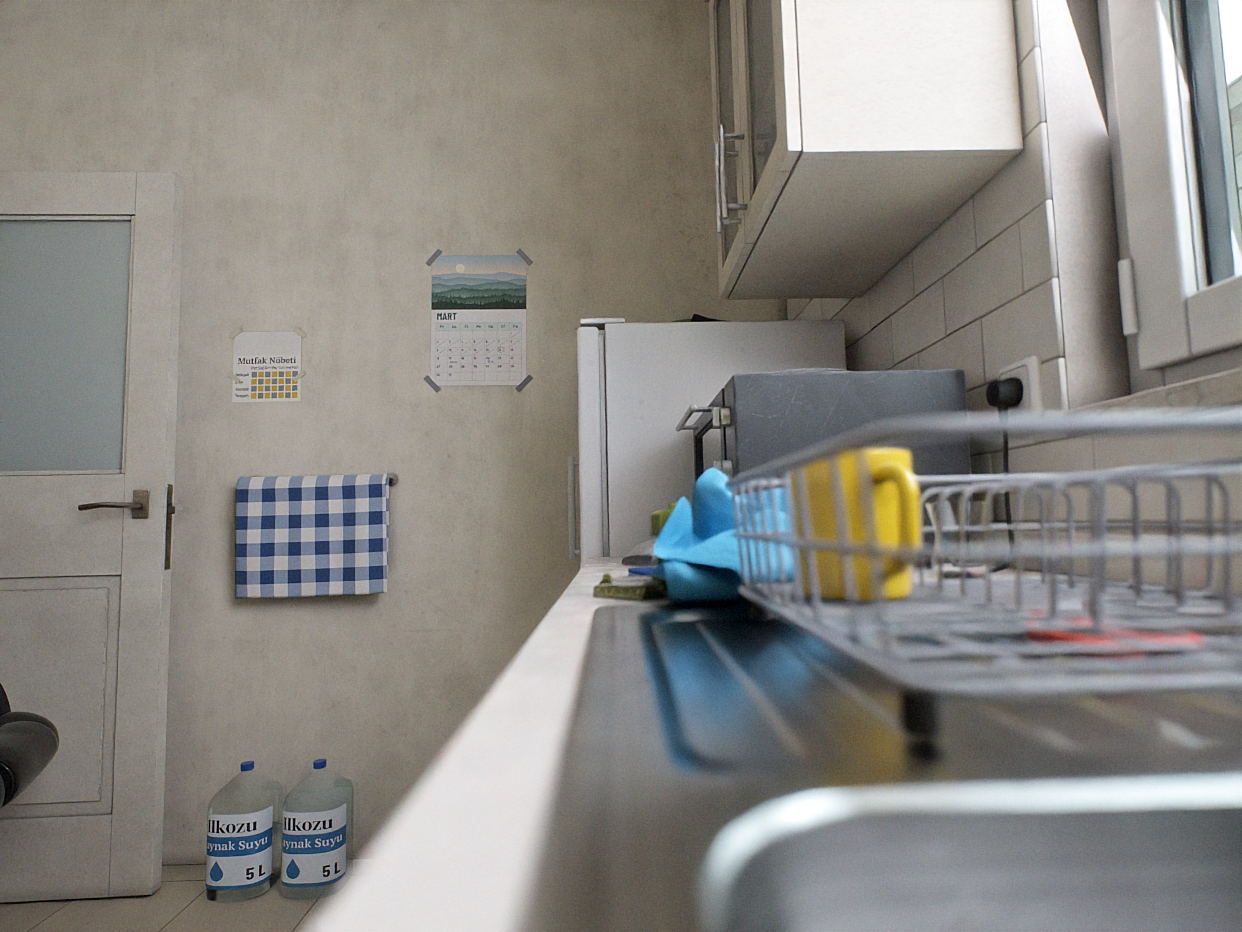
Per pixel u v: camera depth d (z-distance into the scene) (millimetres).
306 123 2053
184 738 1897
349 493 1881
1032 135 838
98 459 1801
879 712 258
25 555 1754
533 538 1960
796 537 434
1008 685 204
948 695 206
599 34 2093
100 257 1846
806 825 165
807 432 906
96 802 1719
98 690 1737
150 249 1838
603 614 501
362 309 2008
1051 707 264
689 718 261
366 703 1914
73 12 2070
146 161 2035
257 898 1689
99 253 1847
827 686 304
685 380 1417
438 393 1991
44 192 1835
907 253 1183
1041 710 260
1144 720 239
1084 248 809
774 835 160
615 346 1421
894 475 375
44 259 1838
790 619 350
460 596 1943
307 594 1858
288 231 2024
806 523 314
